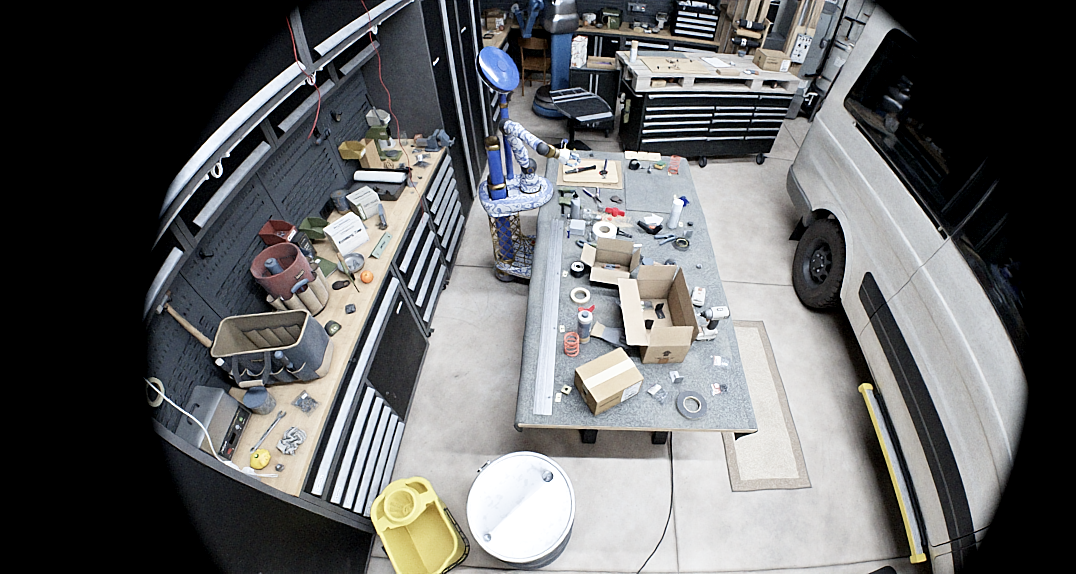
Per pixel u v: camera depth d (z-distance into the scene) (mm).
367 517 2010
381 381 2162
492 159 2380
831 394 2894
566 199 2737
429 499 1904
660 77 3827
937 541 1762
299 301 1730
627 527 2283
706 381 1979
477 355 2906
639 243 2553
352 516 1851
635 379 1779
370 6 1599
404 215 2357
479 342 2974
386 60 2394
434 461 2435
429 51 2393
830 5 4269
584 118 3670
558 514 1648
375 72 2457
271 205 1804
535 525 1616
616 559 2177
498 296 3249
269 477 1415
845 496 2441
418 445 2486
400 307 2365
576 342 1921
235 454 1449
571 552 2185
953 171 2296
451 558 1766
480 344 2964
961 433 1710
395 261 2253
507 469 1745
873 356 2456
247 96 1008
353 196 2247
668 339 1864
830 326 3290
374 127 2514
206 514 952
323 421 1596
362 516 1962
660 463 2521
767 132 4376
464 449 2494
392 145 2808
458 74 3029
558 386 1911
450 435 2541
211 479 994
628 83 4007
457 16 2802
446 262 3176
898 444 2217
